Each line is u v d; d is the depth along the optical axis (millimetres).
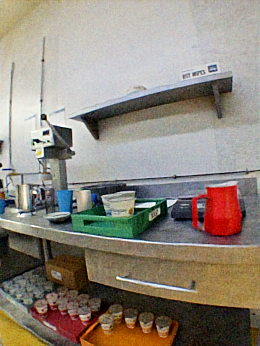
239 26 862
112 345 654
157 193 1075
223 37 913
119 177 1271
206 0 933
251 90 871
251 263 293
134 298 1010
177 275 392
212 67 814
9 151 1924
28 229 600
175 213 538
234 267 334
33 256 1686
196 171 1035
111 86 1282
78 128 1434
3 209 832
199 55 989
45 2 1697
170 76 1081
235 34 879
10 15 1842
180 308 873
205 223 401
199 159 1025
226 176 958
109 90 1291
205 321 744
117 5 1241
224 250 317
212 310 812
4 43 2130
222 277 345
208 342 615
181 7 1013
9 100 1930
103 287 1151
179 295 389
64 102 1507
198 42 986
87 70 1385
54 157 1123
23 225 615
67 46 1497
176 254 361
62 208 733
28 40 1818
